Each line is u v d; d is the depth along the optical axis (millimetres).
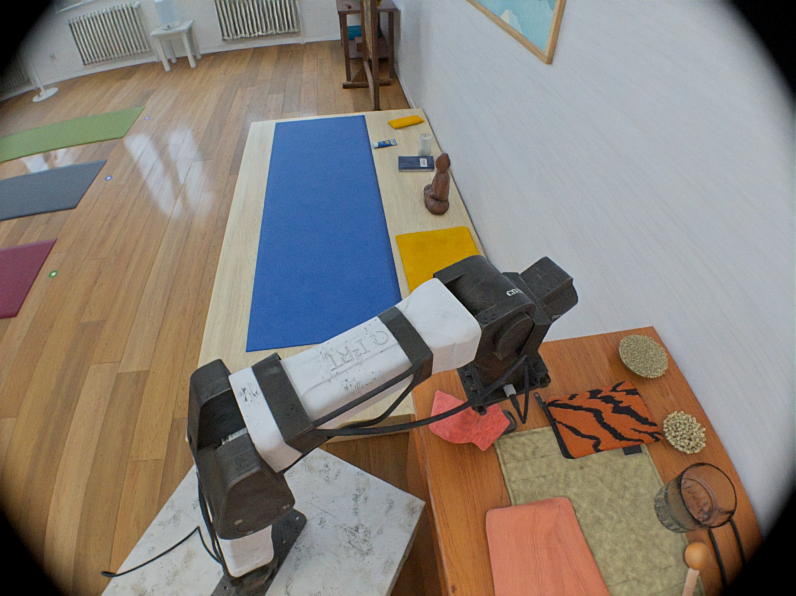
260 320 1505
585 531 515
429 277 1632
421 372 279
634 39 701
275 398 255
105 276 1950
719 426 614
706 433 602
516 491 555
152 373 1579
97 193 2458
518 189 1359
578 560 477
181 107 3295
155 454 1358
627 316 856
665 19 609
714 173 579
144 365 1604
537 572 462
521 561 471
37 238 2174
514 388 443
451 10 1807
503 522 503
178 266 1989
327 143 2384
